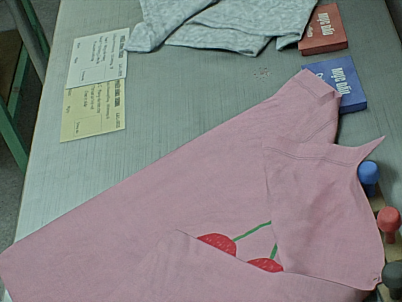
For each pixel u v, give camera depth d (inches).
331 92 42.53
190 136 44.34
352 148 40.21
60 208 42.27
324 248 36.39
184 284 36.51
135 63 50.70
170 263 37.61
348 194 38.47
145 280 37.16
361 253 35.67
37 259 39.75
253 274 36.11
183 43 50.83
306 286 33.65
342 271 35.28
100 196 42.16
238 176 41.10
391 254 34.63
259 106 44.86
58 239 40.45
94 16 56.10
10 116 85.69
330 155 40.31
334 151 40.42
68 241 40.20
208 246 37.92
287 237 36.32
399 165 39.38
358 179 36.16
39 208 42.62
